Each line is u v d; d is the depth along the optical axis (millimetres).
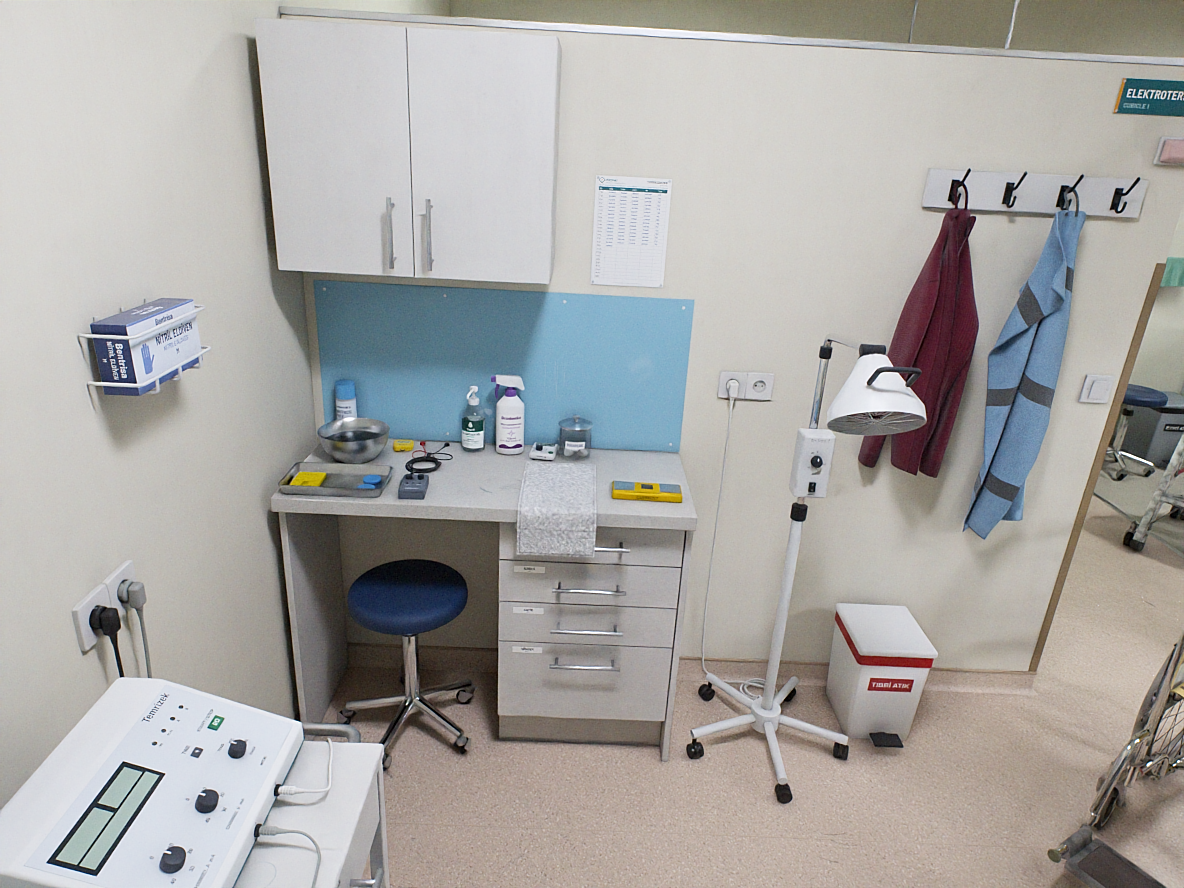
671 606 2152
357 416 2375
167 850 953
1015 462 2290
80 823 956
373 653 2696
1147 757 2076
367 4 2731
